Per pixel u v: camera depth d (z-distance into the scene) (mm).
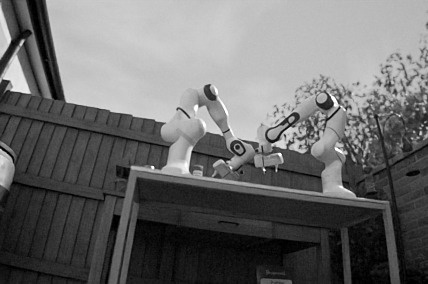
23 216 1913
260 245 2216
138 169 1209
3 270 1722
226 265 2169
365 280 2034
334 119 1658
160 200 1543
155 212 1601
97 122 2407
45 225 1936
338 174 1559
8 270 1729
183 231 1744
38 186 2016
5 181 1574
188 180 1228
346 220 1632
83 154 2243
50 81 3165
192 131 1490
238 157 1892
